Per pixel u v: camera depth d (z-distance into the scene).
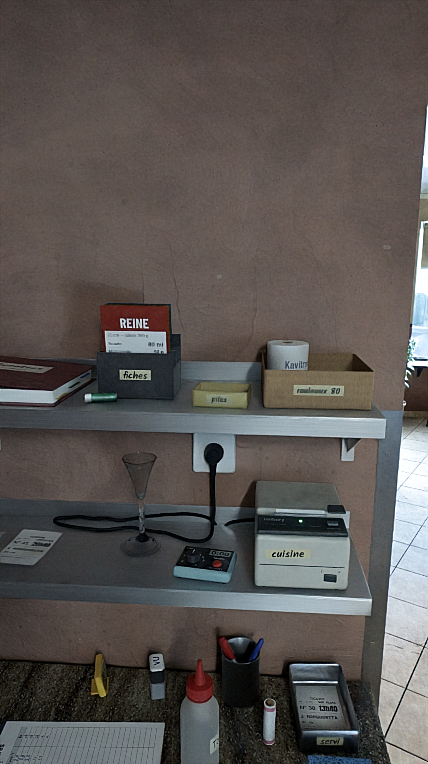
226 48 0.919
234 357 1.030
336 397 0.835
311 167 0.950
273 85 0.926
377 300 0.990
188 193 0.972
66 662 1.199
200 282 1.004
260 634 1.152
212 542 1.025
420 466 4.756
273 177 0.957
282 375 0.832
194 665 1.179
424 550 3.376
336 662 1.154
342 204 0.959
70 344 1.046
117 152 0.966
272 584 0.875
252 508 1.089
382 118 0.926
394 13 0.891
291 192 0.961
